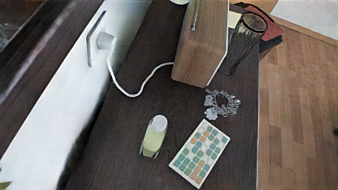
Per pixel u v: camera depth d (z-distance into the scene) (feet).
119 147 1.929
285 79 6.837
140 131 2.044
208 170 1.961
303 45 7.956
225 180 1.975
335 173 5.496
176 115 2.206
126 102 2.163
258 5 7.021
